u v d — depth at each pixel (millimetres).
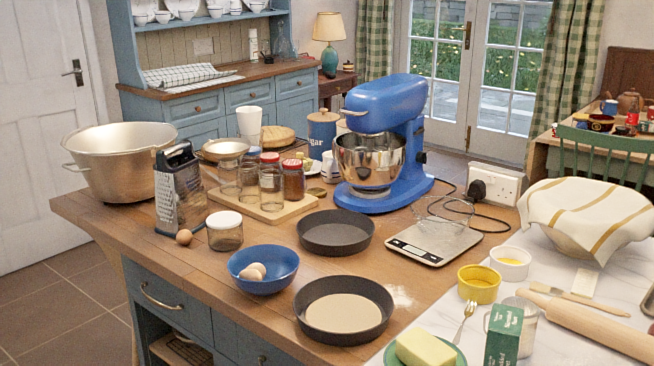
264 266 1282
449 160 4581
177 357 1607
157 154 1393
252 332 1207
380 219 1547
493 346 906
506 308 952
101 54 3149
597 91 3767
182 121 3134
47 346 2466
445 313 1147
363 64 4864
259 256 1287
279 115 3716
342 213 1517
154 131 1775
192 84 3178
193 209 1476
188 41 3542
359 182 1546
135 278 1517
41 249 3123
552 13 3724
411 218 1551
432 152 4763
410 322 1121
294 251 1255
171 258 1361
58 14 2877
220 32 3715
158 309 1482
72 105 3051
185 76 3116
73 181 3170
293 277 1194
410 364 978
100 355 2409
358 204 1564
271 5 3957
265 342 1185
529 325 986
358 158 1506
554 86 3765
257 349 1215
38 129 2945
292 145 2130
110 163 1515
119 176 1546
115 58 3205
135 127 1781
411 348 972
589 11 3640
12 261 3016
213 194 1666
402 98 1548
